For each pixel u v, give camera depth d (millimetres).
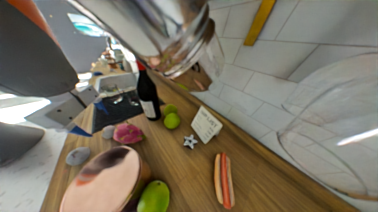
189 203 183
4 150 256
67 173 199
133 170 138
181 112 436
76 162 202
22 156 283
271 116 230
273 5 152
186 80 69
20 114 1273
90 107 402
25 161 272
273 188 213
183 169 238
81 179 120
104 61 977
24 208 196
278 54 176
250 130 297
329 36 123
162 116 402
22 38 94
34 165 267
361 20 102
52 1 1902
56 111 141
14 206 196
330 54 128
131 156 155
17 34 90
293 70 167
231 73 277
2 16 79
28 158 280
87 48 2727
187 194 195
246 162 265
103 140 279
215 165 234
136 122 358
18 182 231
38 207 201
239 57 240
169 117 319
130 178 129
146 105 297
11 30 86
